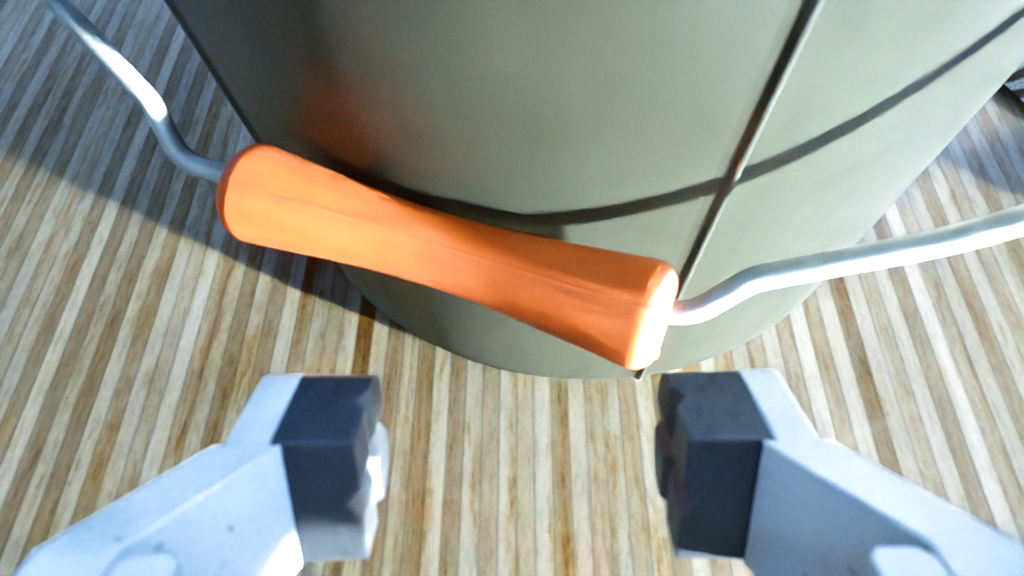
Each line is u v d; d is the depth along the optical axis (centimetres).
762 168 14.3
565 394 24.8
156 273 27.9
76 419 24.7
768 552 8.6
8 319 26.9
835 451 8.0
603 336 14.3
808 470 7.7
